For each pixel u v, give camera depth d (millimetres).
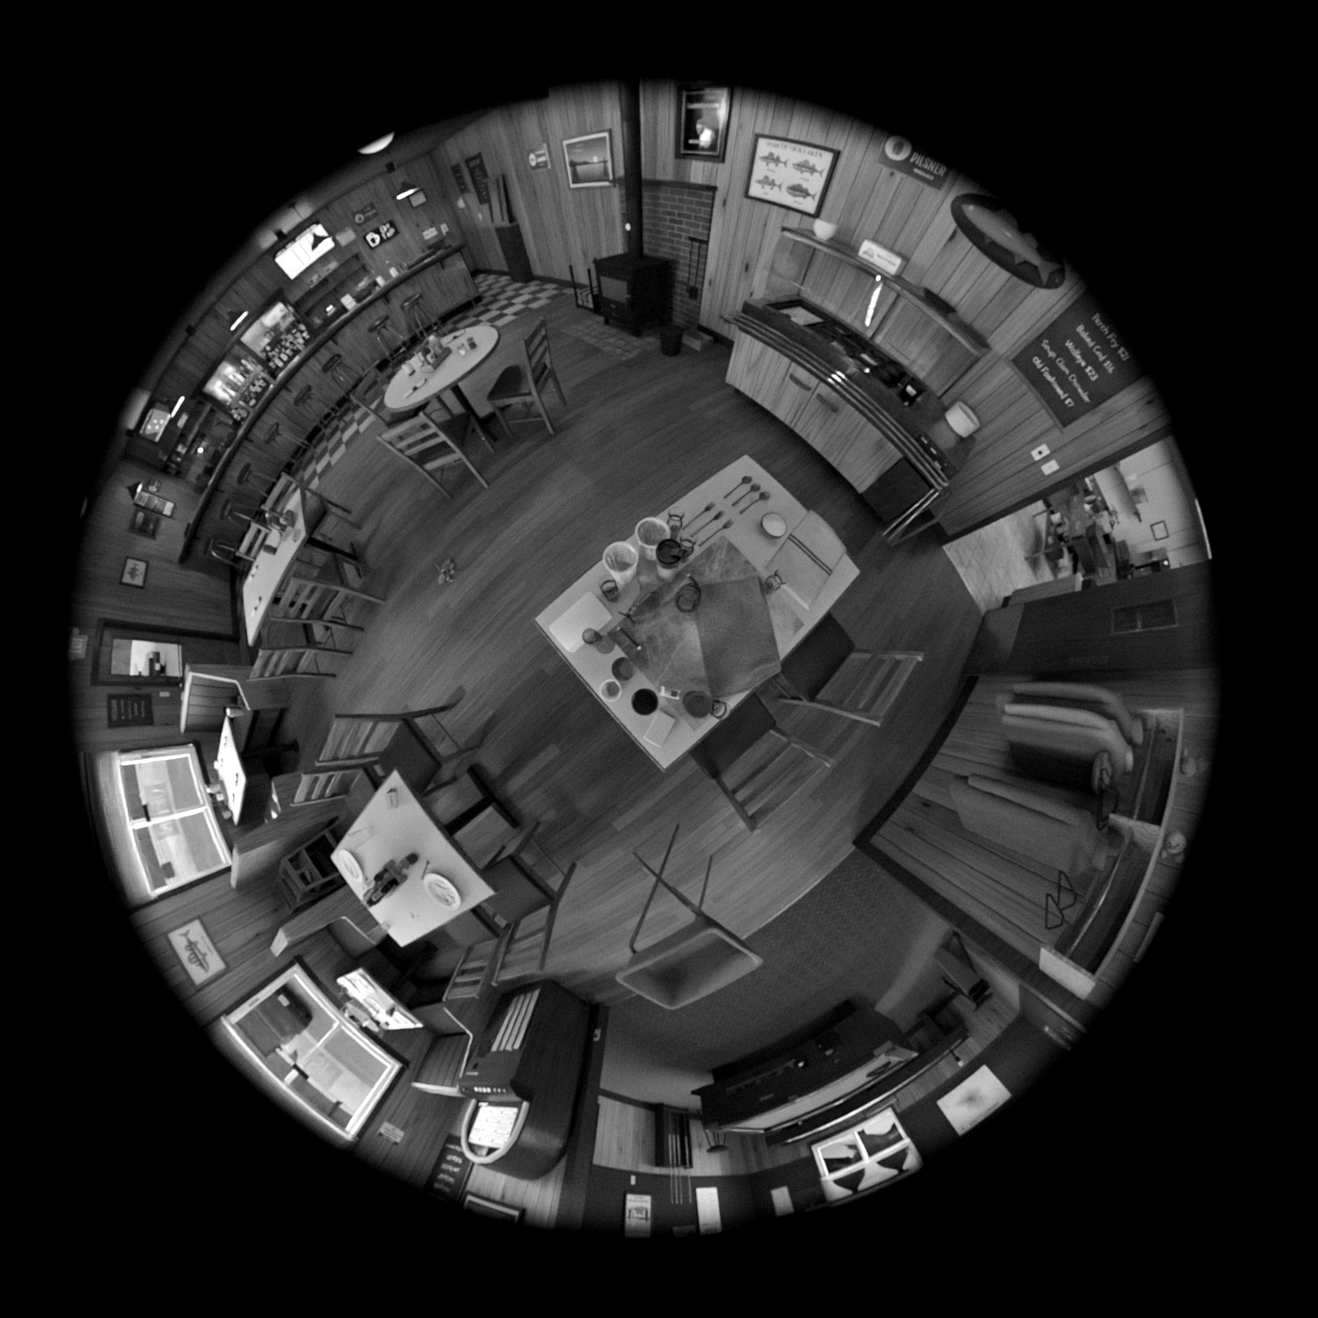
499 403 1501
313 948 897
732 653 969
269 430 1236
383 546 1843
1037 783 670
